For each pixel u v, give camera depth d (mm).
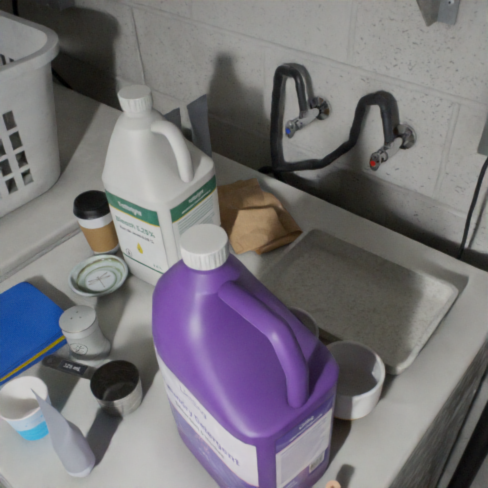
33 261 991
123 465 674
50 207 1057
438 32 829
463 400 935
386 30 881
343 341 704
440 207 1007
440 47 840
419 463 809
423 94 902
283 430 494
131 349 803
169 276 530
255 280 551
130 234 830
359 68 952
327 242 931
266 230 949
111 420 719
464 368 761
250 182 1049
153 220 771
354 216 1006
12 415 703
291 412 497
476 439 1221
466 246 1018
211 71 1195
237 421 489
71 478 664
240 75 1146
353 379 737
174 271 527
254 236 945
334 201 1176
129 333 825
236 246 941
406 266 857
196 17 1134
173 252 812
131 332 826
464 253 1030
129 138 742
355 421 706
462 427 1328
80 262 906
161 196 749
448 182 966
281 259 882
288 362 466
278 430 488
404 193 1042
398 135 958
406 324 815
